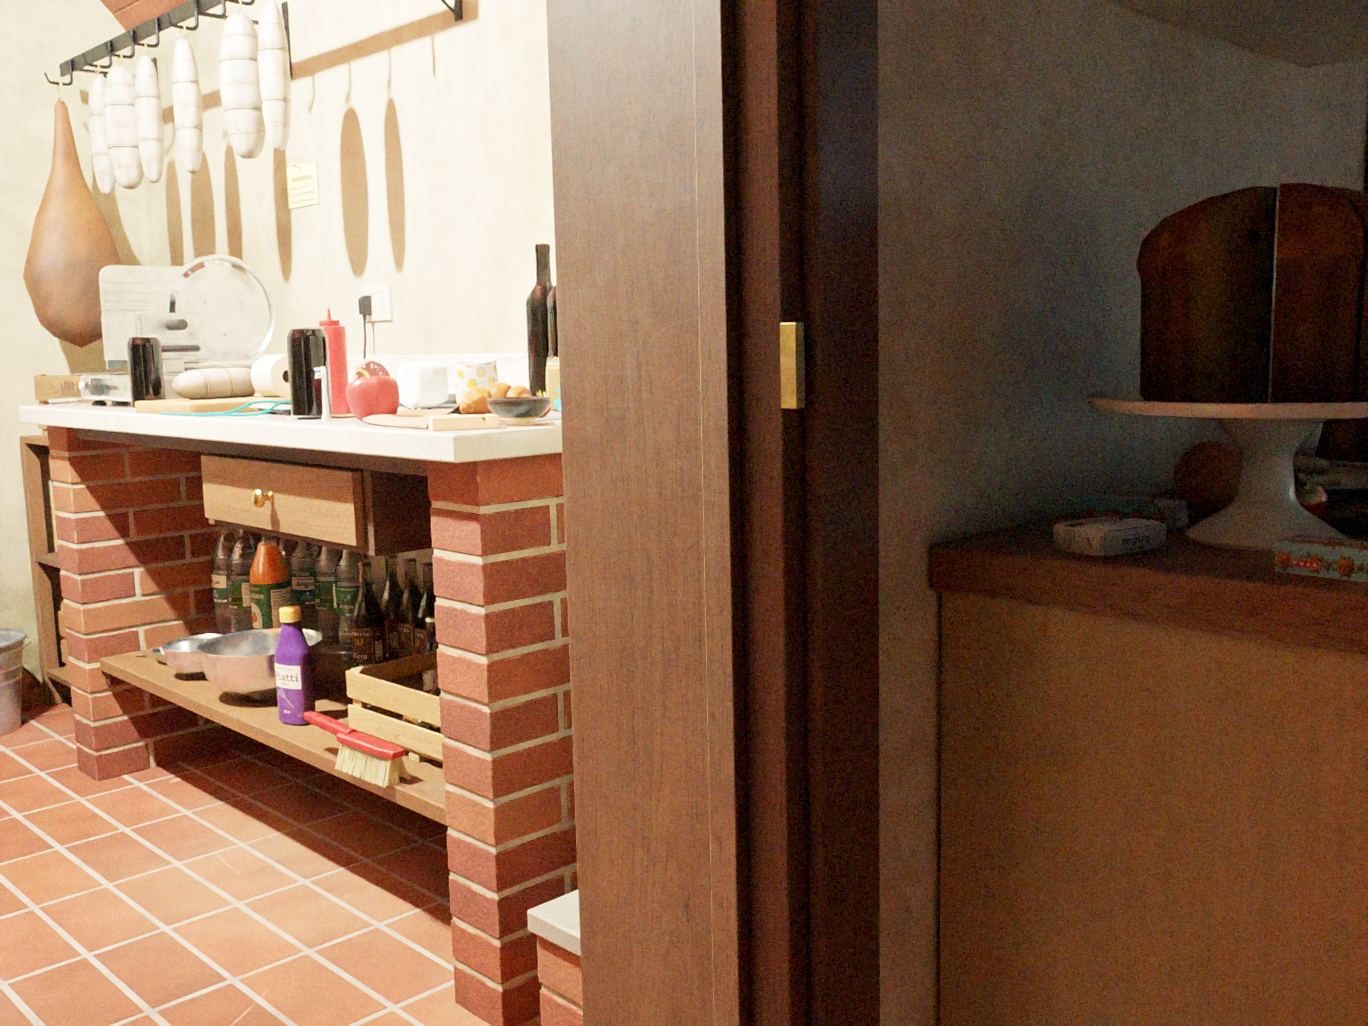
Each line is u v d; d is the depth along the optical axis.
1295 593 0.838
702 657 0.994
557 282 1.068
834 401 0.921
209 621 3.217
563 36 1.028
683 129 0.944
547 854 1.931
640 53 0.967
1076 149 1.161
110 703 3.063
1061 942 1.013
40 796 2.964
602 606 1.075
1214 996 0.926
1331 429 1.454
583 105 1.020
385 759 2.128
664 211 0.968
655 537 1.017
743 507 0.944
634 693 1.058
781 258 0.892
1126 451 1.278
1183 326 0.959
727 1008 1.002
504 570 1.829
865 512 0.958
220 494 2.387
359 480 2.044
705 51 0.903
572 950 1.636
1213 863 0.915
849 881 0.983
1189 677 0.912
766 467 0.923
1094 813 0.979
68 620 3.067
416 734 2.205
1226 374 0.986
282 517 2.219
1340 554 0.855
